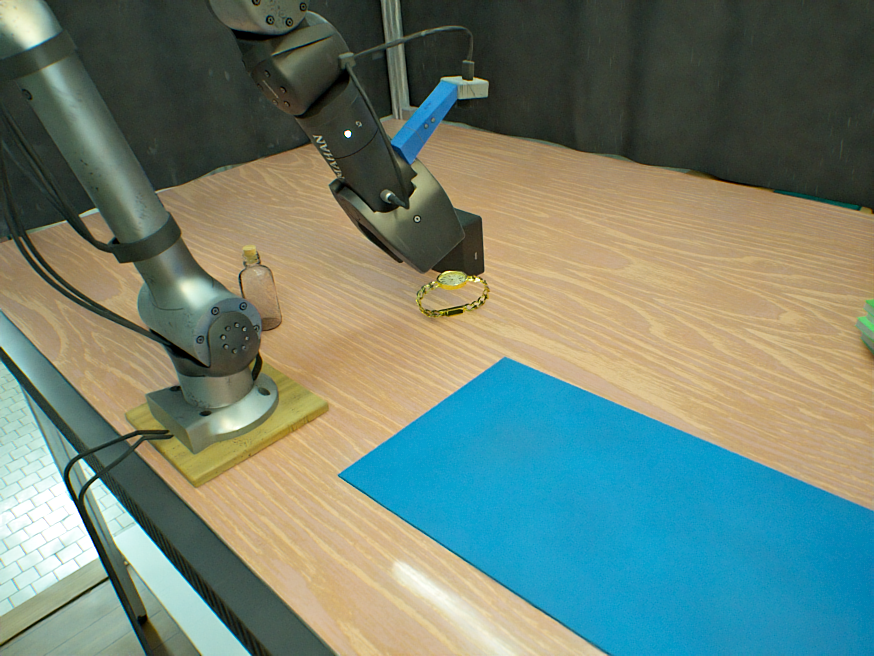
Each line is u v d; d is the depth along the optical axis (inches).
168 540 22.51
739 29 41.81
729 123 44.50
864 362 27.96
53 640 59.73
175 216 47.01
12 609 62.52
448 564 20.83
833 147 40.84
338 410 27.60
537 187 47.06
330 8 57.11
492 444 25.13
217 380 25.44
